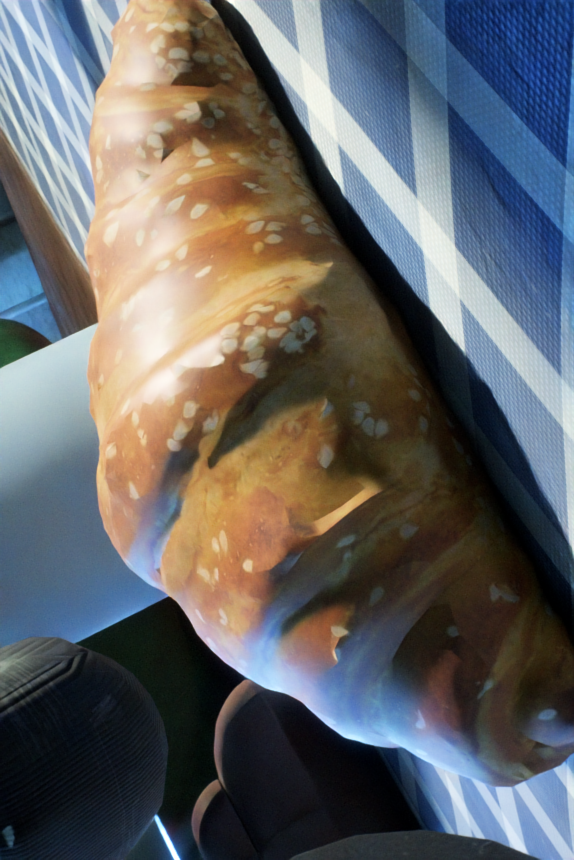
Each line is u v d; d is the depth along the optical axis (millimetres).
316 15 227
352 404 231
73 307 801
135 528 256
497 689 234
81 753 153
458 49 184
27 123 615
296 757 481
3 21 548
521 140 179
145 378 244
